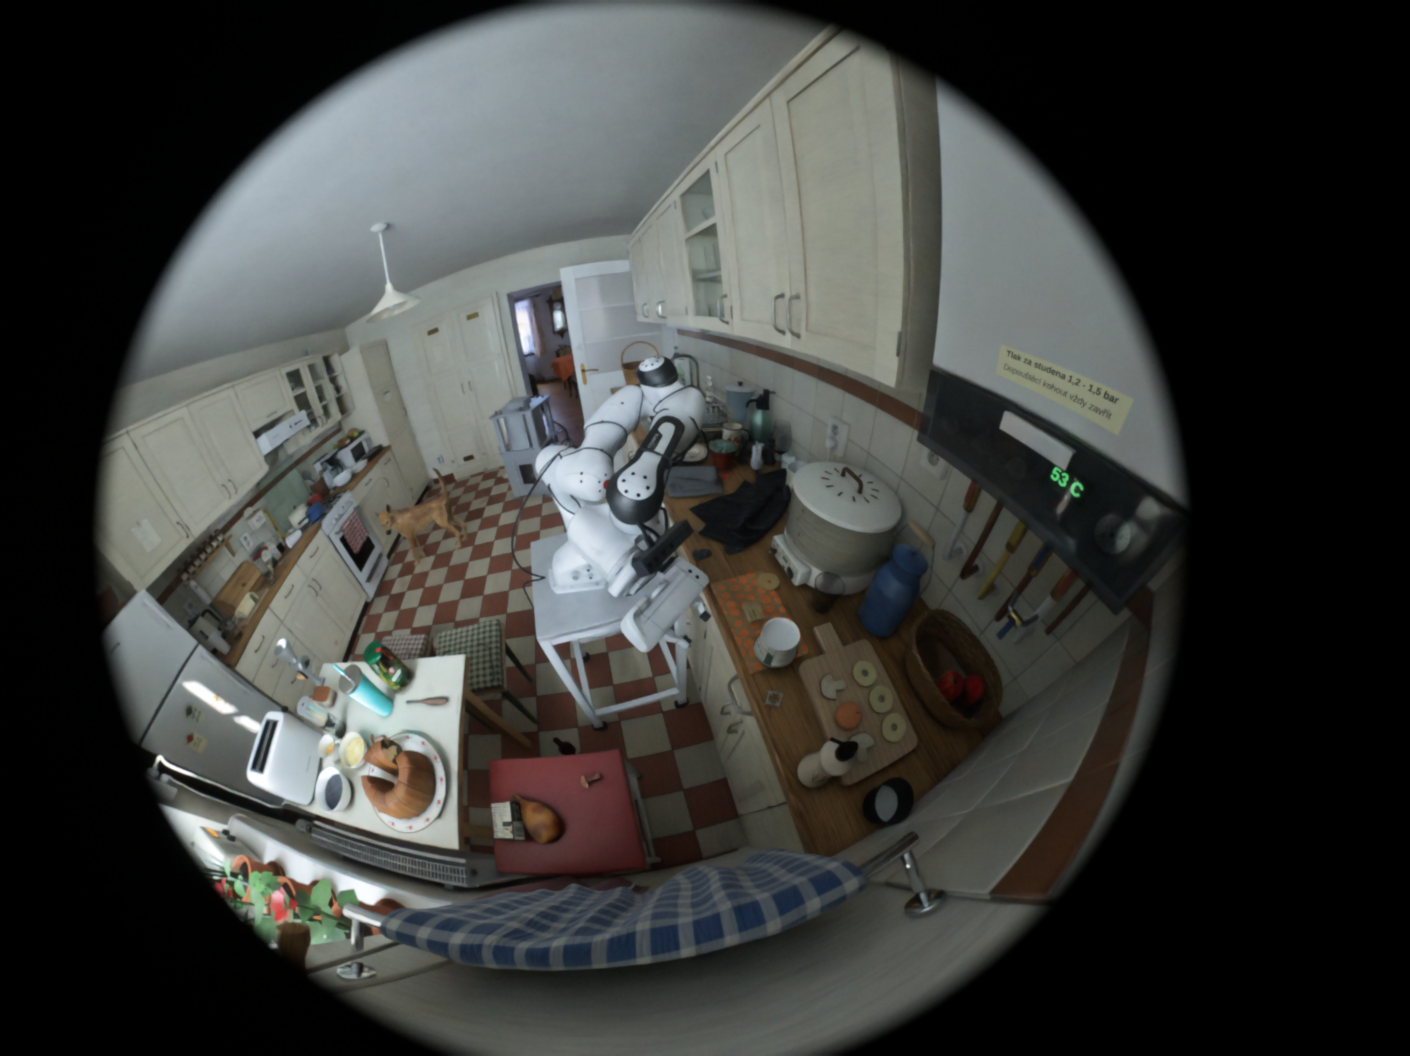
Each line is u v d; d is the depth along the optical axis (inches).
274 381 43.31
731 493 44.98
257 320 27.52
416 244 45.03
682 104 15.91
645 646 21.55
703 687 48.79
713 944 3.83
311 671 26.60
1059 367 4.14
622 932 4.47
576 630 33.98
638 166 35.31
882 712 18.56
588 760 29.11
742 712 26.55
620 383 102.39
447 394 116.75
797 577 29.97
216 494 28.24
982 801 5.77
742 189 18.62
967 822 5.27
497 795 25.27
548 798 25.45
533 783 26.74
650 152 29.76
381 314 42.64
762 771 24.71
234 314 18.92
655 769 46.99
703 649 43.96
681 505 44.07
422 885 15.03
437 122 10.90
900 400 24.62
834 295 16.68
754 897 5.23
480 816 38.82
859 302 14.74
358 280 46.72
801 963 3.13
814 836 13.40
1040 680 10.55
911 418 23.90
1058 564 9.85
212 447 25.94
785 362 43.93
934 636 22.89
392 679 27.92
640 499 21.66
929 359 13.80
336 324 70.15
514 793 24.82
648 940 4.14
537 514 109.89
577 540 24.51
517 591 83.12
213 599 28.44
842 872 4.88
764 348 48.29
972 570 18.09
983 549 17.79
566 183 39.32
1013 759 6.53
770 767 22.58
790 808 16.20
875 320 14.32
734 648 27.11
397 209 26.03
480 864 19.34
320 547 60.72
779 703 22.10
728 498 44.05
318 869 7.78
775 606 29.70
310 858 8.26
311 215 13.90
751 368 55.27
